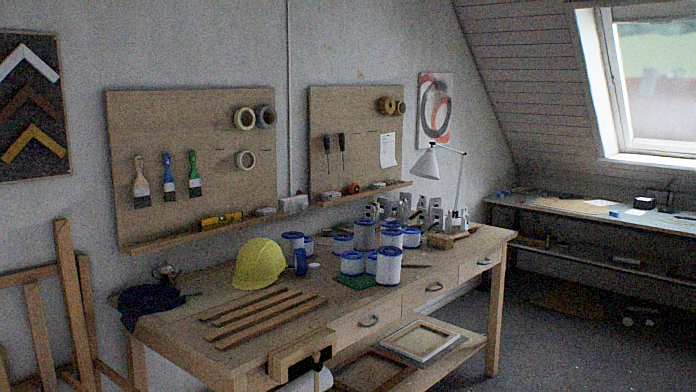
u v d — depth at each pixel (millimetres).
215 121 2363
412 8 3354
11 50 1756
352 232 2982
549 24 3423
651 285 4323
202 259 2460
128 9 2035
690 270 3838
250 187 2566
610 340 3695
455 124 3955
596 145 4096
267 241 2303
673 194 4118
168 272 2199
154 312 1992
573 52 3508
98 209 2065
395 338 3182
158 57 2154
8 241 1848
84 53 1941
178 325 1901
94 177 2035
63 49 1887
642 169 4078
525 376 3246
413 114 3536
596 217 3788
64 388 2072
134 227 2154
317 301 2067
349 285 2261
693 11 3177
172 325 1901
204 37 2295
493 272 3112
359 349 3107
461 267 2715
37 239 1917
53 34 1845
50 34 1838
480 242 2864
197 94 2276
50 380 1923
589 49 3525
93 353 2090
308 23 2726
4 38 1736
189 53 2254
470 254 2676
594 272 4606
